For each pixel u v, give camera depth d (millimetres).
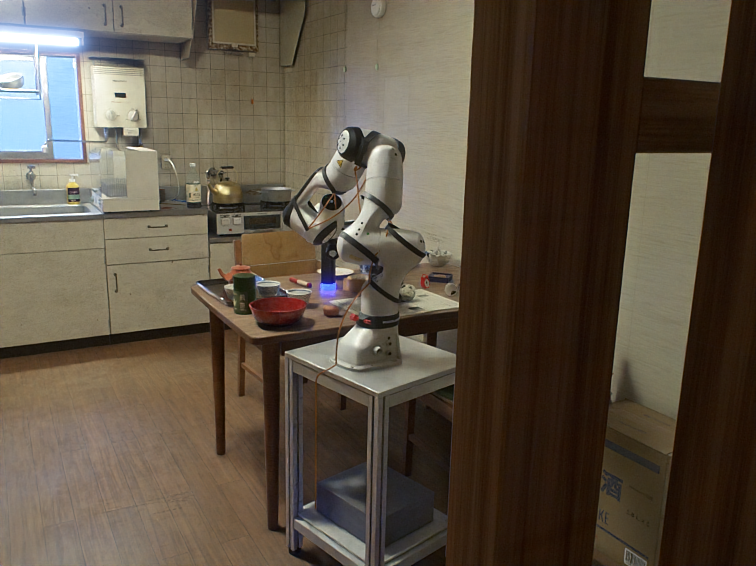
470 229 235
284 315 2153
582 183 224
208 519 2384
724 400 233
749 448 226
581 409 247
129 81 4252
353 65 3967
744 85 217
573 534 259
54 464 2734
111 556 2171
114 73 4201
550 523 251
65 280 3923
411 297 2524
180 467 2734
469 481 249
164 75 4481
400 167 1977
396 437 3039
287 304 2314
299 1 4467
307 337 2167
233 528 2335
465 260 239
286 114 4910
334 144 4276
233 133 4785
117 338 4194
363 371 1913
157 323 4237
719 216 228
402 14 3465
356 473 2222
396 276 1940
